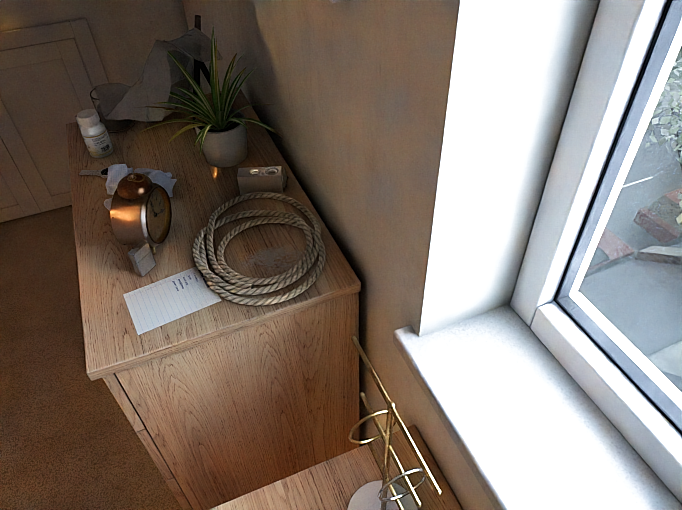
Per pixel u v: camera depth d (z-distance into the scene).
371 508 0.804
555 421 0.676
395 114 0.634
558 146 0.614
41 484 1.632
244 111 1.338
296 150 1.138
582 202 0.626
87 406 1.822
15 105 2.247
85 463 1.676
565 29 0.516
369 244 0.866
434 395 0.710
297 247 0.970
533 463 0.638
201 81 2.421
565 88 0.567
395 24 0.569
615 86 0.519
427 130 0.572
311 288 0.896
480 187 0.617
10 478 1.648
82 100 2.332
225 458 1.123
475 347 0.762
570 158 0.601
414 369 0.748
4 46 2.073
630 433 0.642
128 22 2.201
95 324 0.854
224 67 1.705
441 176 0.580
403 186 0.673
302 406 1.109
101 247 0.987
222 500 1.241
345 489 0.841
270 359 0.961
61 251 2.395
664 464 0.604
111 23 2.179
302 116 1.016
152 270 0.939
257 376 0.979
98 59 2.234
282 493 0.840
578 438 0.659
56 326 2.082
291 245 0.975
